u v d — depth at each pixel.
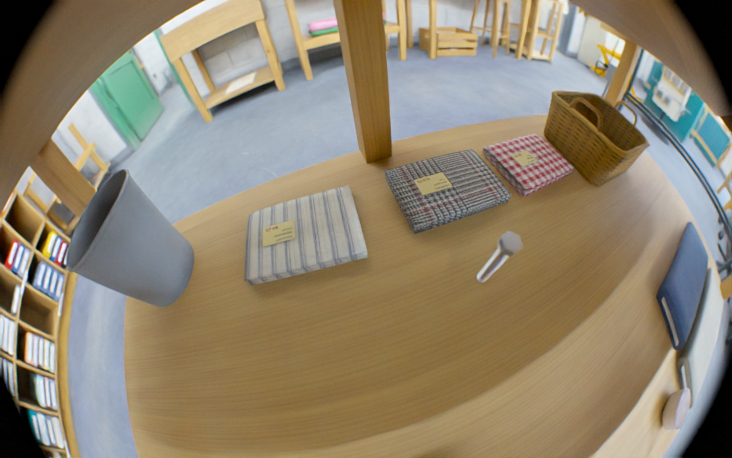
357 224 0.440
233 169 0.998
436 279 0.398
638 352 0.221
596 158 0.403
